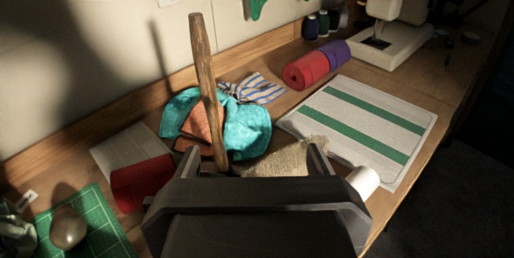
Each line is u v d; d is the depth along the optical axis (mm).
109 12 531
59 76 517
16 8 400
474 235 1182
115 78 613
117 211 486
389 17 729
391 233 1239
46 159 554
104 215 475
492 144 1629
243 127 586
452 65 850
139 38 609
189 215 125
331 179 144
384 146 581
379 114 662
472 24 1152
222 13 741
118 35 570
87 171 559
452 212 1291
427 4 884
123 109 647
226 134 576
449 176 1464
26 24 426
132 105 660
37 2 423
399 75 803
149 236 134
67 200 498
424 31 917
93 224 460
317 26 951
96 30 530
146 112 700
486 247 1127
